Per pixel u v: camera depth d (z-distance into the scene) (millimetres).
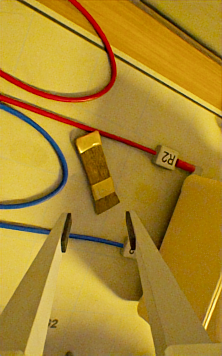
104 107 237
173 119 268
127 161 255
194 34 302
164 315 84
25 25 201
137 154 258
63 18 211
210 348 69
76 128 230
